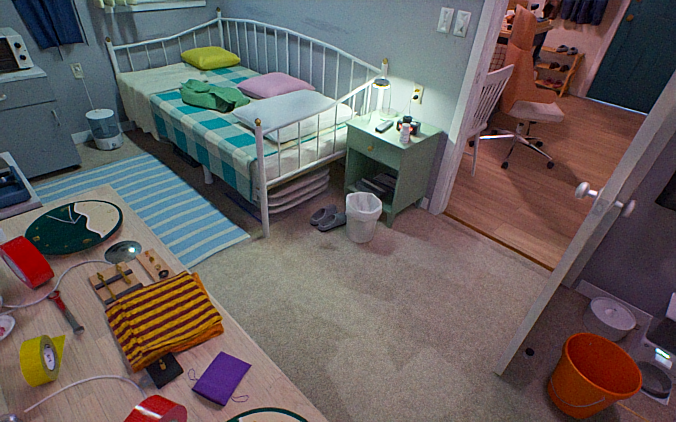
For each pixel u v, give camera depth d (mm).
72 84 2840
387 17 2211
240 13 3178
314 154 2268
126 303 877
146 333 818
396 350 1710
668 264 1715
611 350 1493
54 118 2475
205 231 2275
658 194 1634
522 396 1572
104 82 2987
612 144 3660
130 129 3295
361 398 1525
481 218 2559
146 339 806
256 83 2667
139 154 2958
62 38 2639
